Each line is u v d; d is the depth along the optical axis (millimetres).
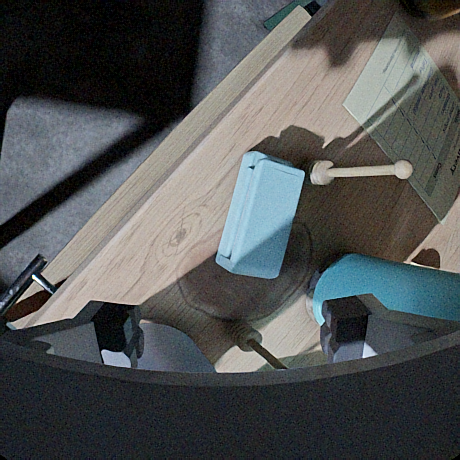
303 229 295
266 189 249
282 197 253
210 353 251
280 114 299
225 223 268
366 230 322
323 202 306
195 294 254
